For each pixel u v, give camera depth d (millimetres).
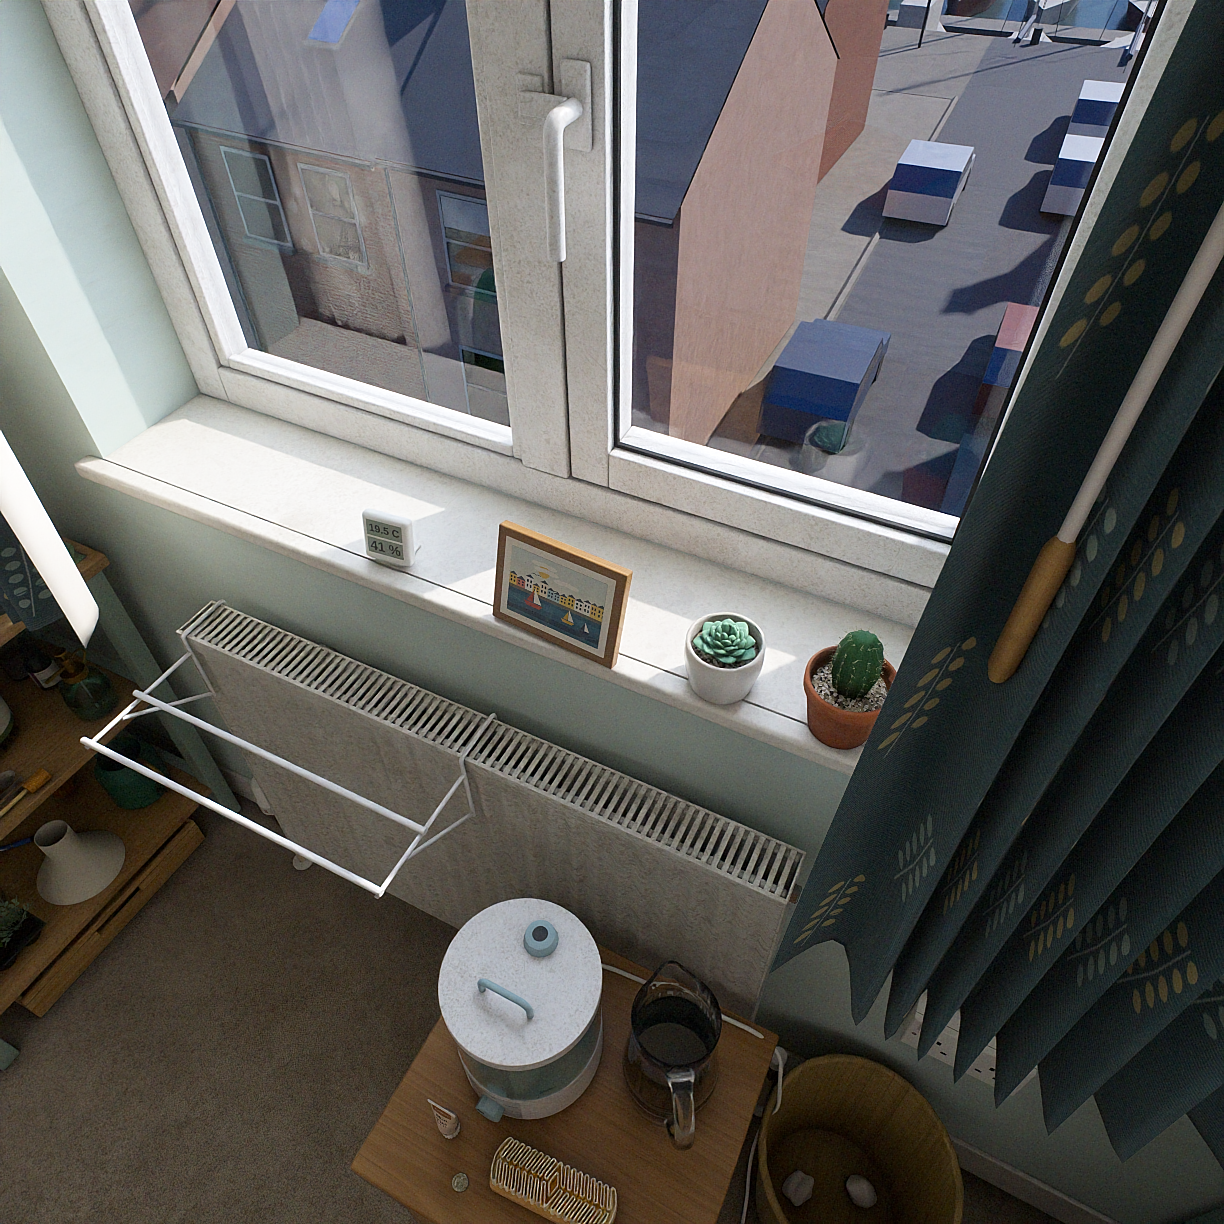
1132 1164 1209
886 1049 1329
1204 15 305
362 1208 1436
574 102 773
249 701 1318
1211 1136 744
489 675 1146
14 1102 1550
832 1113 1445
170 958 1714
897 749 637
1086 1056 703
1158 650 490
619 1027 1140
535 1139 1056
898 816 713
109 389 1210
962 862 672
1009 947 724
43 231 1069
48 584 1065
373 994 1662
